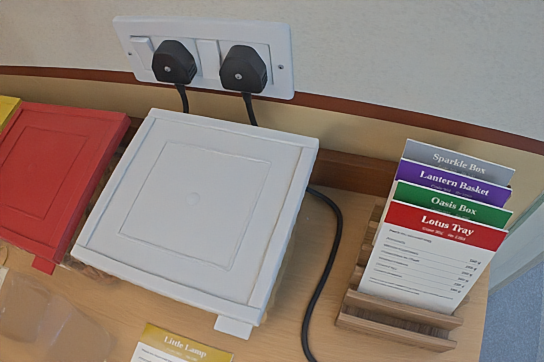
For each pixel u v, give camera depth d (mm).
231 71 341
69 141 363
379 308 360
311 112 403
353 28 297
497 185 289
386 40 296
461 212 296
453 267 312
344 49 319
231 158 331
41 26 389
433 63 299
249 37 327
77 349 390
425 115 354
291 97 381
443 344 322
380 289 365
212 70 371
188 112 426
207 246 290
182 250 290
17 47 436
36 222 314
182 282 275
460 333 363
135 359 381
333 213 461
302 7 293
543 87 271
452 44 276
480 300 380
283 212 296
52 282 441
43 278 444
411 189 302
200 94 428
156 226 303
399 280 347
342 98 371
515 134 330
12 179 345
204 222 301
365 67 329
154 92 448
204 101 437
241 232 292
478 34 258
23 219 317
